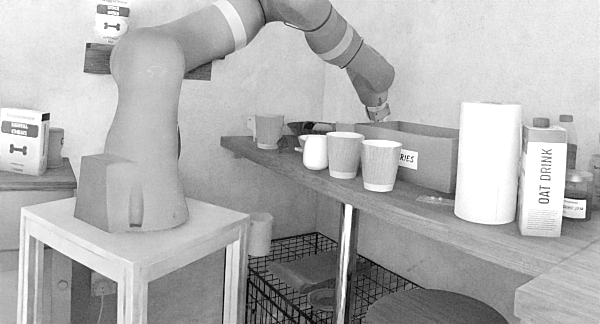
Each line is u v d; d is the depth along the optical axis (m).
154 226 0.876
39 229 0.849
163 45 0.956
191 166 1.578
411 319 0.845
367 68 1.325
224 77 1.689
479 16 1.340
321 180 1.107
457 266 1.249
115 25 1.402
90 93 1.405
